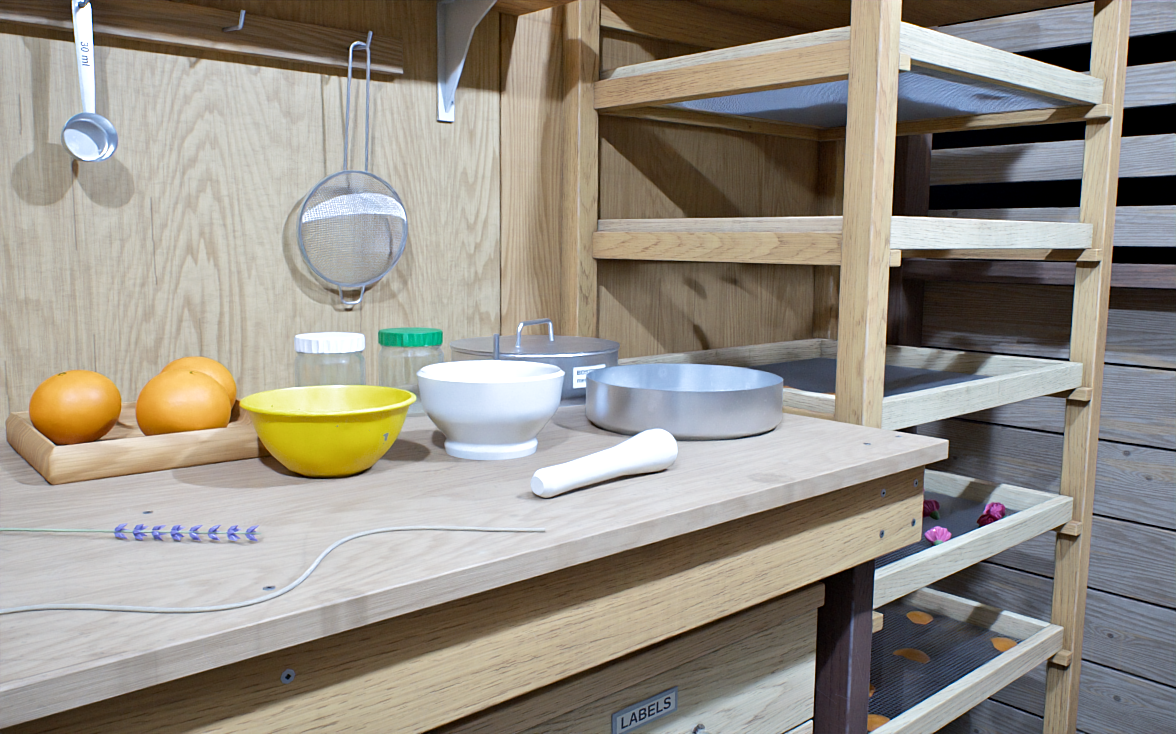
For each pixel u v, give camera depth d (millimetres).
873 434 951
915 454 887
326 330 1167
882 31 1000
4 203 932
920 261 1841
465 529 627
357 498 704
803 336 1811
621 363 1451
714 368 1089
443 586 549
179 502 689
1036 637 1473
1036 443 1790
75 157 927
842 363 1061
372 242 1197
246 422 937
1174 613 1638
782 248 1141
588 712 746
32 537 607
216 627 470
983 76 1179
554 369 877
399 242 1156
